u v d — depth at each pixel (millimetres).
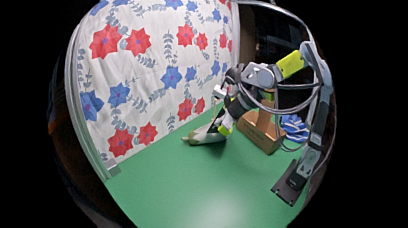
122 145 361
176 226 206
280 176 308
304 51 152
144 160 389
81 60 186
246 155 411
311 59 143
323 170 724
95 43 200
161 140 481
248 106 344
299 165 243
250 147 445
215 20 510
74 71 158
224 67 704
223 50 644
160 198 276
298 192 212
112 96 297
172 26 359
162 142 471
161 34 343
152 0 253
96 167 256
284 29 6063
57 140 227
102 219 538
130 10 224
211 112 677
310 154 193
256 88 303
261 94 307
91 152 248
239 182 319
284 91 3923
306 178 198
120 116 333
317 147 172
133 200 256
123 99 327
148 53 338
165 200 272
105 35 212
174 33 378
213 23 507
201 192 298
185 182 327
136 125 387
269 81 258
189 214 240
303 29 3166
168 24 344
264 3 402
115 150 344
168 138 493
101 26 186
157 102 427
